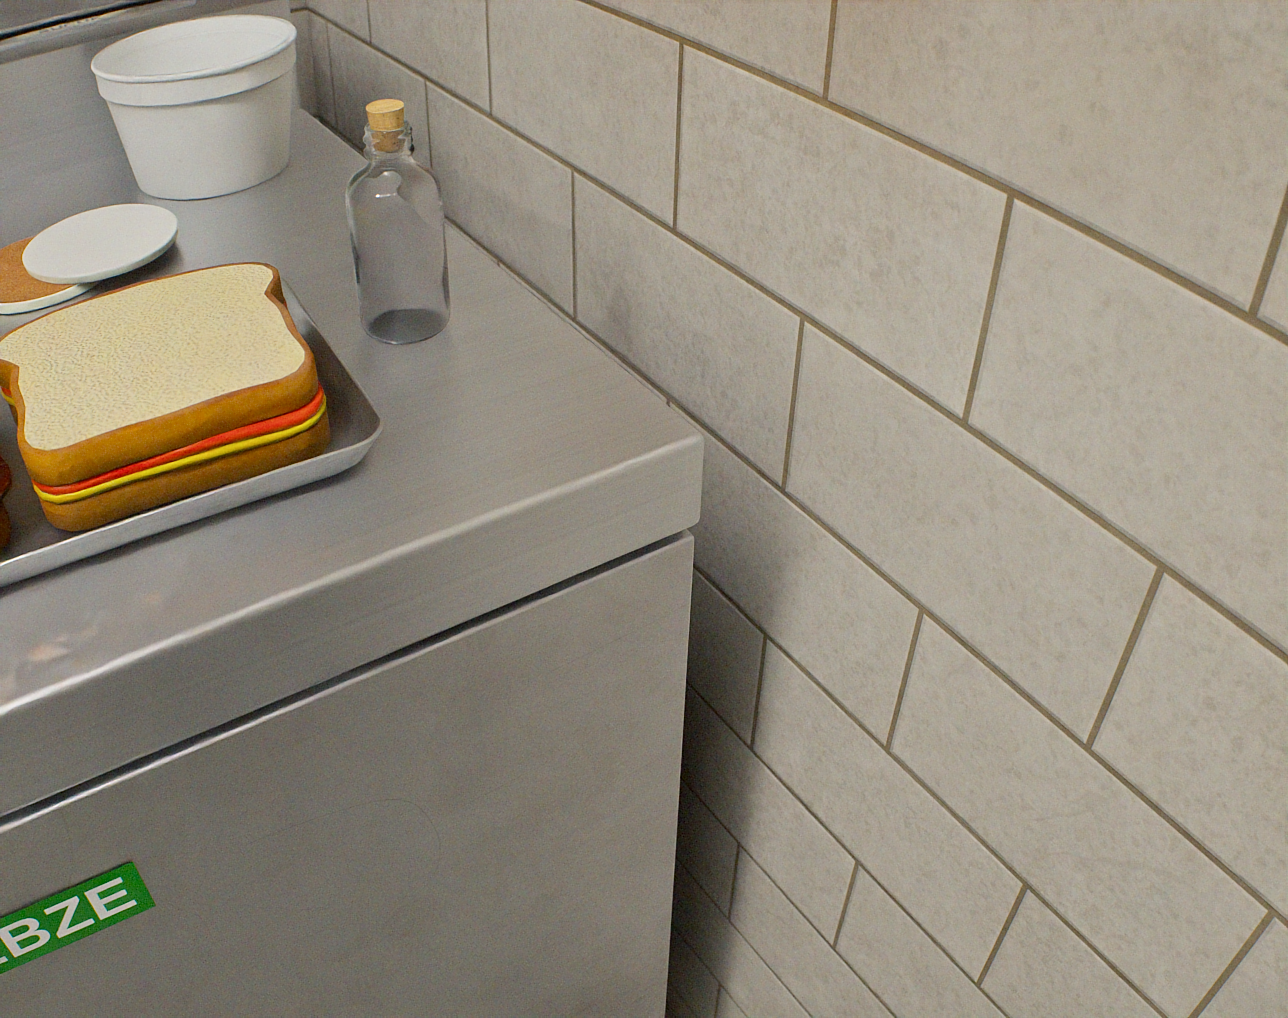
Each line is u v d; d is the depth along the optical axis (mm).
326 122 970
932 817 567
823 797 653
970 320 429
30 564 357
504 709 463
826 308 499
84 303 437
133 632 352
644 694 514
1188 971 442
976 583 480
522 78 651
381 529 394
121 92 558
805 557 583
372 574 383
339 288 526
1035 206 383
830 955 716
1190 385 355
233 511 400
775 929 773
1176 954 446
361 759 430
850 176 455
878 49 415
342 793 434
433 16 720
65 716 338
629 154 586
